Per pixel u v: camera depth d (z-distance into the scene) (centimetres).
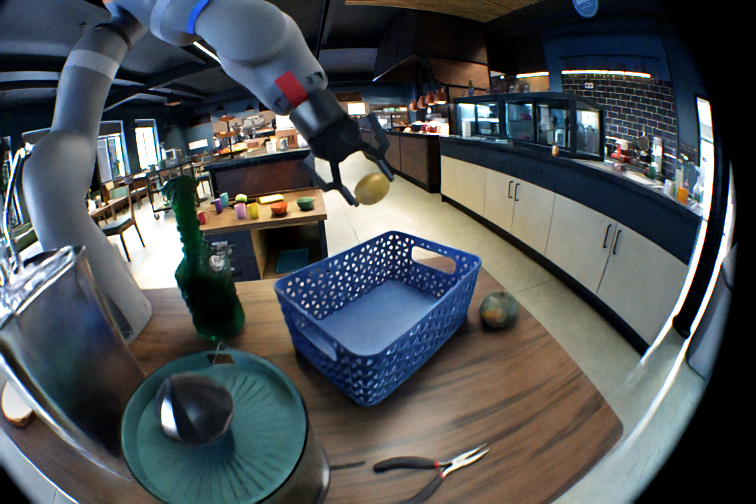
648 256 63.6
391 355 26.5
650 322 55.9
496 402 25.3
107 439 14.3
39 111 235.1
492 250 211.7
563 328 110.1
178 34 29.0
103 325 20.8
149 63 361.9
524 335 34.6
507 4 182.7
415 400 29.1
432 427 24.7
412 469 19.9
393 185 459.3
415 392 30.3
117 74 327.7
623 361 66.2
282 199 205.9
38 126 243.8
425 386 30.9
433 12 262.8
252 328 45.8
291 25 29.4
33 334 10.3
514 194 195.2
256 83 32.9
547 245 159.3
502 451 18.4
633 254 76.0
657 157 120.5
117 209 558.6
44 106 245.5
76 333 16.2
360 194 38.3
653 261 59.4
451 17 265.5
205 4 24.1
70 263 17.2
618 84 156.0
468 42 281.0
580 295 128.2
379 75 446.7
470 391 28.2
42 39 90.1
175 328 45.5
